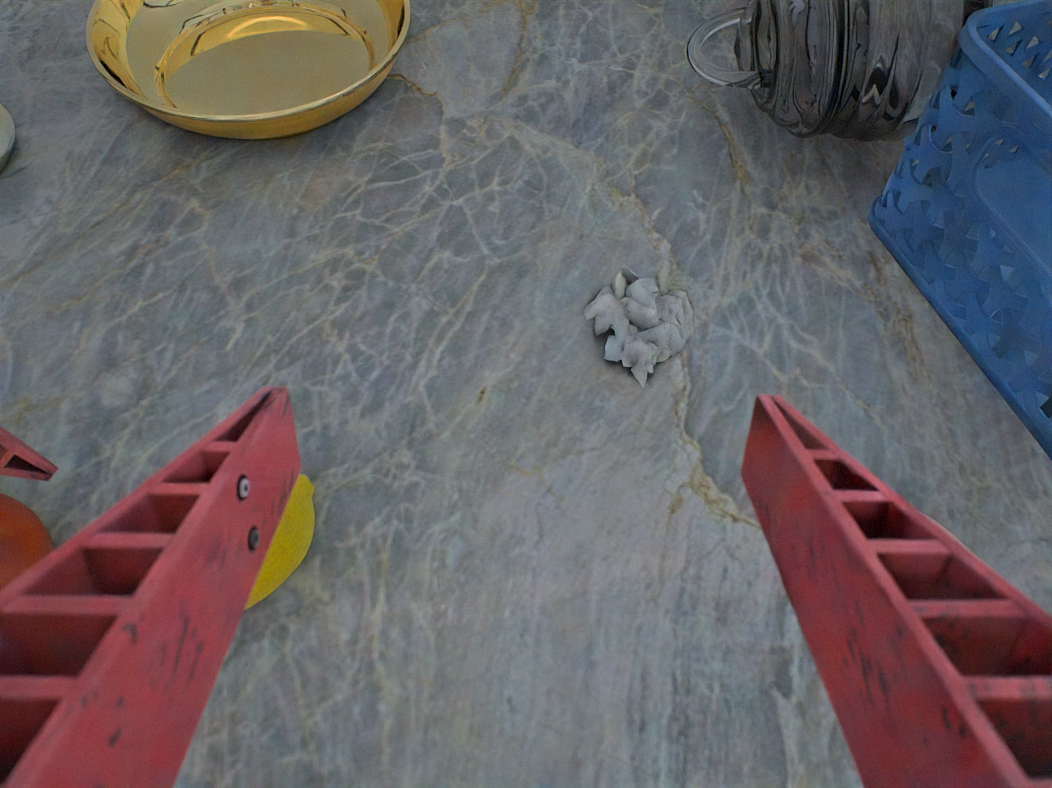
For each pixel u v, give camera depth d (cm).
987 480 32.9
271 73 43.2
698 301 37.0
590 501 31.3
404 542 29.9
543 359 34.7
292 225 37.8
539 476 31.7
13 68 42.4
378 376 33.7
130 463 30.8
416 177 40.0
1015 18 32.3
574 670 27.8
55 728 6.0
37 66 42.6
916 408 34.6
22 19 44.7
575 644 28.3
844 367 35.5
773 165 42.2
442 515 30.6
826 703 27.8
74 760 6.2
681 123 43.5
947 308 36.9
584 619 28.8
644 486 31.8
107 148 39.7
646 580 29.7
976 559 8.5
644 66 45.9
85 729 6.3
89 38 38.6
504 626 28.5
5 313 34.1
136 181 38.7
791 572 10.6
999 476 33.1
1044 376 35.2
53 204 37.5
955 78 31.9
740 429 33.5
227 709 26.4
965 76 31.2
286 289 35.8
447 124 42.2
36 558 25.1
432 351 34.5
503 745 26.4
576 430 32.9
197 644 8.6
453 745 26.3
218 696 26.6
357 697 26.9
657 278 37.5
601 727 26.9
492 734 26.6
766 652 28.6
